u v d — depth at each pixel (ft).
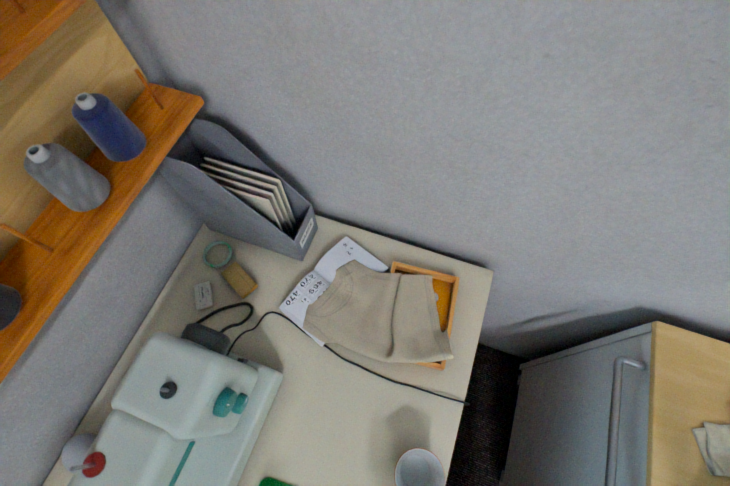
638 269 2.268
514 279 2.975
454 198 2.301
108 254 2.242
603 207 1.908
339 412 2.430
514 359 4.878
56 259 1.615
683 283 2.230
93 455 1.531
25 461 2.139
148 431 1.572
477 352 4.926
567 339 3.714
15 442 2.038
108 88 1.847
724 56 1.146
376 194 2.586
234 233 2.878
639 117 1.416
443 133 1.852
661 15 1.111
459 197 2.274
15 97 1.482
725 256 1.904
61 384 2.212
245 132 2.485
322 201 2.970
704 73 1.206
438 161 2.051
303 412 2.435
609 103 1.410
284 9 1.554
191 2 1.693
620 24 1.170
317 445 2.352
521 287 3.057
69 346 2.181
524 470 3.654
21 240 1.659
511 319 3.780
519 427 4.096
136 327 2.692
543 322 3.548
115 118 1.637
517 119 1.622
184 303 2.769
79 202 1.620
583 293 2.775
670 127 1.407
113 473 1.508
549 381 3.737
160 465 1.547
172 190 2.602
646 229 1.937
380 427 2.387
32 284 1.568
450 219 2.530
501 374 4.802
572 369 3.363
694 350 2.371
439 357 2.429
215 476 2.083
